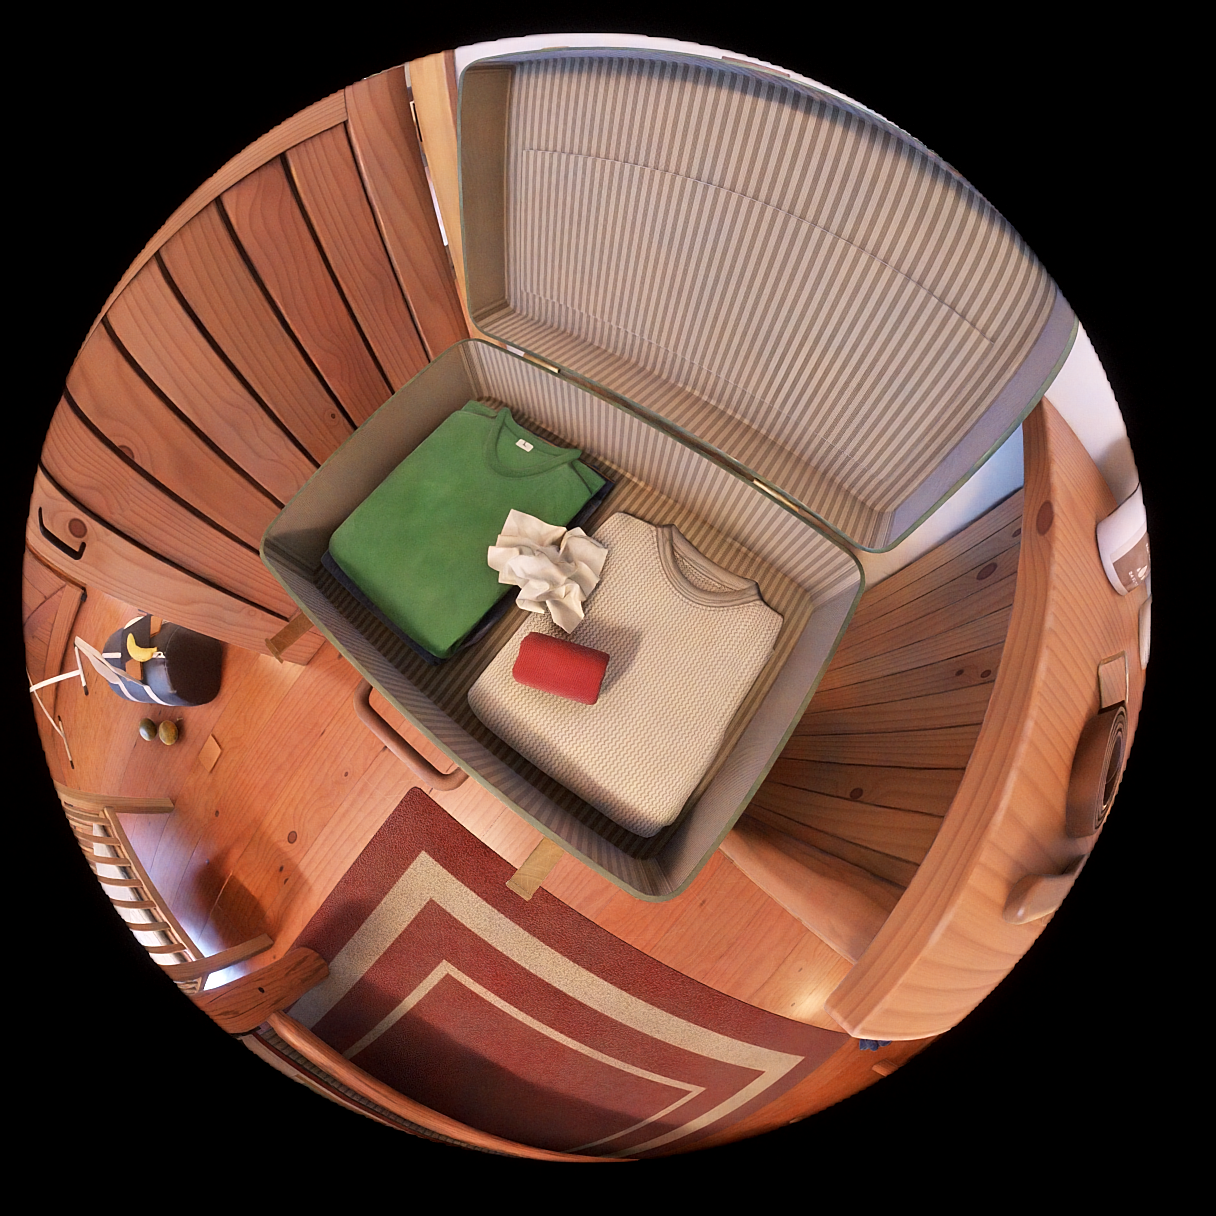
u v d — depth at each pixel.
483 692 0.457
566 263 0.439
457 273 0.632
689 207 0.307
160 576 0.505
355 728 0.978
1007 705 0.163
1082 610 0.154
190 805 0.886
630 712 0.444
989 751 0.159
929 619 0.411
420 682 0.510
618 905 0.845
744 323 0.380
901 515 0.395
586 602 0.493
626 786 0.417
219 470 0.527
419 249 0.556
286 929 0.790
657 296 0.413
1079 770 0.115
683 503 0.568
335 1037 0.660
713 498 0.514
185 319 0.320
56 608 0.904
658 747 0.429
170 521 0.485
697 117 0.217
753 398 0.449
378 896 0.840
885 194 0.187
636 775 0.418
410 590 0.501
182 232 0.200
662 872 0.384
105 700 0.974
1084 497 0.181
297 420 0.610
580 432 0.582
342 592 0.549
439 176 0.431
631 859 0.431
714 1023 0.717
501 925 0.826
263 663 1.030
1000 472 0.340
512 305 0.546
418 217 0.502
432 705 0.484
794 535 0.464
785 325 0.353
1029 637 0.168
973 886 0.116
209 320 0.357
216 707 0.988
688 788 0.420
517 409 0.632
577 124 0.273
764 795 0.549
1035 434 0.223
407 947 0.798
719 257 0.336
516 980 0.777
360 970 0.764
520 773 0.475
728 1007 0.733
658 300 0.417
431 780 0.395
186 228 0.201
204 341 0.372
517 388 0.581
